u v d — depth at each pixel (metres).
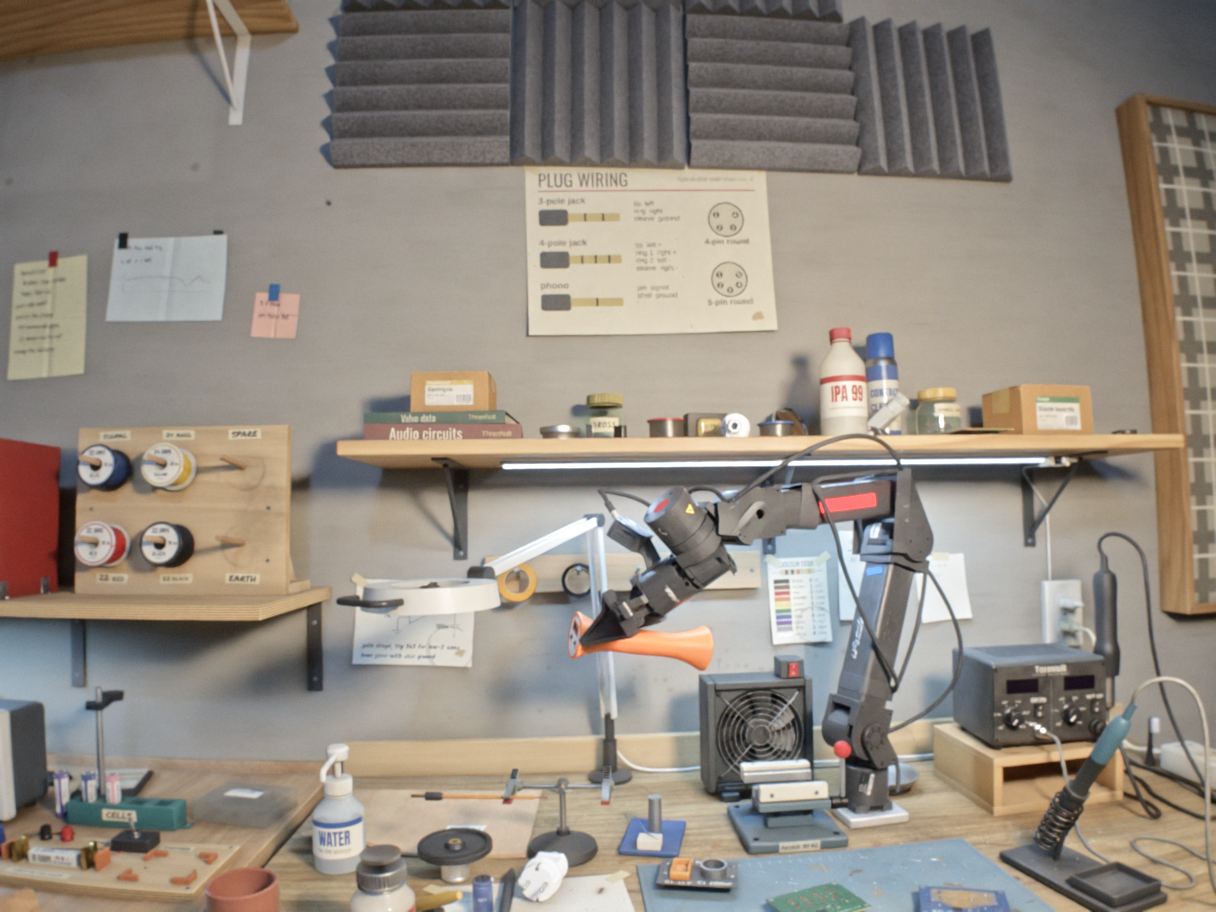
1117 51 1.340
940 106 1.268
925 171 1.256
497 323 1.213
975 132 1.258
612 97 1.214
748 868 0.795
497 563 0.932
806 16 1.275
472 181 1.229
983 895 0.676
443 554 1.177
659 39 1.248
